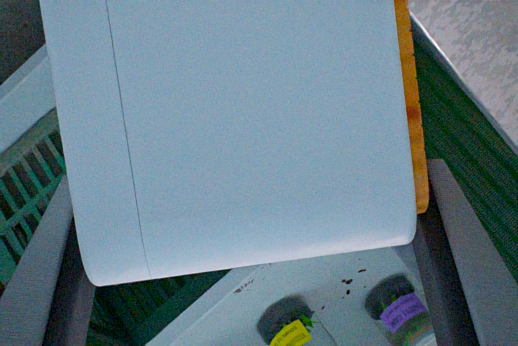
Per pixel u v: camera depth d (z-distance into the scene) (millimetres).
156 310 1697
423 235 107
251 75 95
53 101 1527
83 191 96
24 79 1472
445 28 605
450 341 94
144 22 94
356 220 98
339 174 97
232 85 95
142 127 95
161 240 97
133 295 1725
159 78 95
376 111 96
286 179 96
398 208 97
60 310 98
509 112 706
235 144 96
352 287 1383
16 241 1479
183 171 96
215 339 1295
